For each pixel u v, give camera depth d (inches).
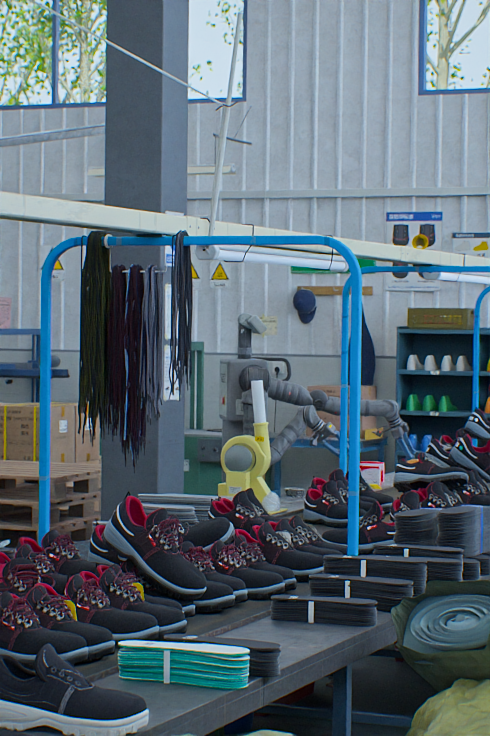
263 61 583.40
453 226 561.09
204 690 144.51
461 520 210.88
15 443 480.99
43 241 613.93
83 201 607.31
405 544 212.31
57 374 595.00
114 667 151.12
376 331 570.88
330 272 575.30
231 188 588.25
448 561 199.46
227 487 277.34
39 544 213.72
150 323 207.62
